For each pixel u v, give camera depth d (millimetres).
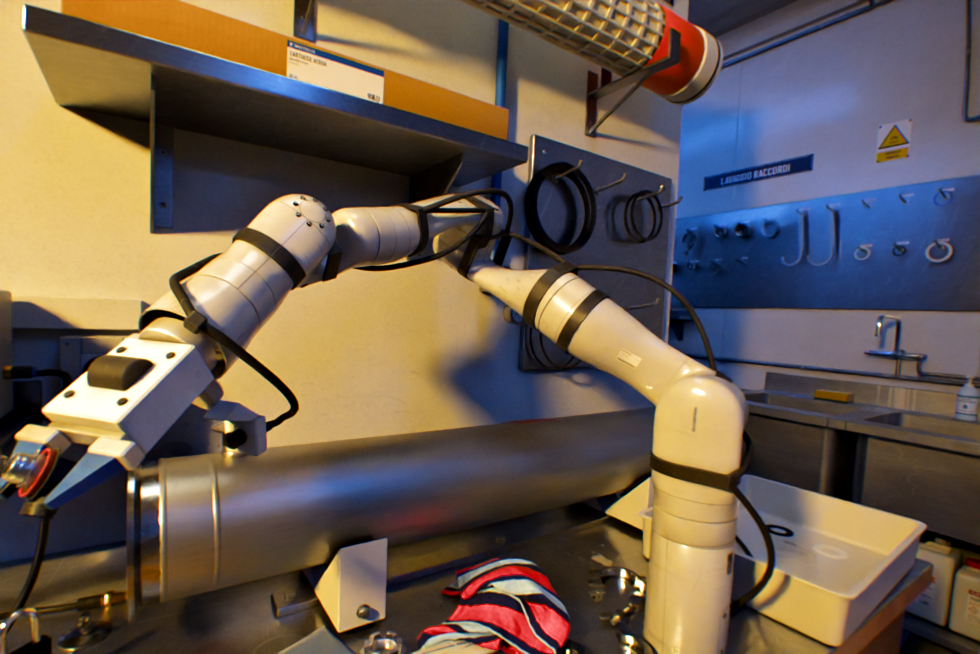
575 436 822
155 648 537
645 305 1105
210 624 583
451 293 915
